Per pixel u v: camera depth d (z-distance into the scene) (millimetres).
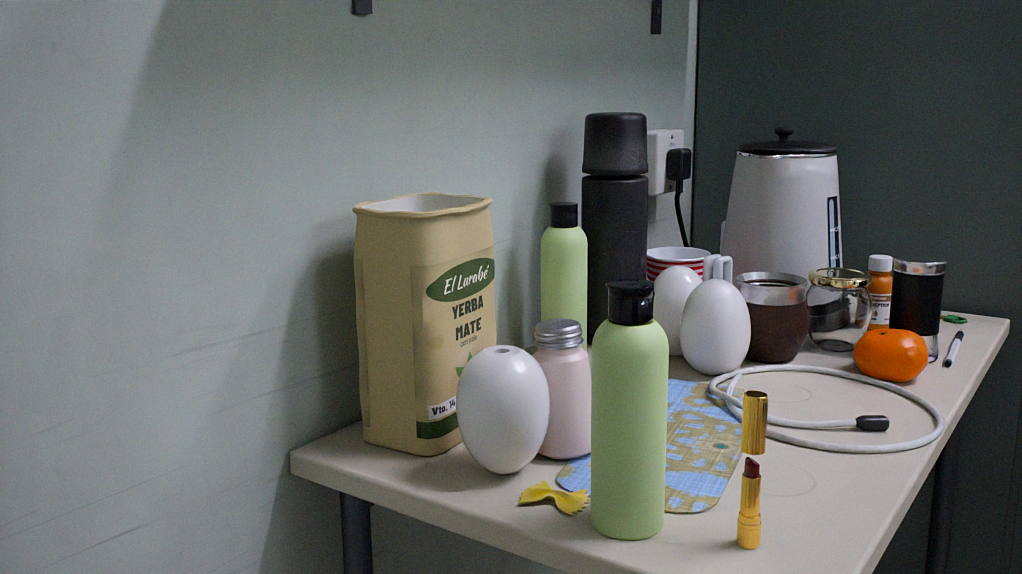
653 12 1188
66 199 572
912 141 1170
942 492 1157
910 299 933
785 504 643
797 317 935
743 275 986
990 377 1169
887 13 1159
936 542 1174
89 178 583
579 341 712
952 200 1156
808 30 1220
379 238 707
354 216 785
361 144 781
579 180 1091
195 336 665
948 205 1160
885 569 1301
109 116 589
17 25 535
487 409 655
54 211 567
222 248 675
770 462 713
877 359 880
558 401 705
